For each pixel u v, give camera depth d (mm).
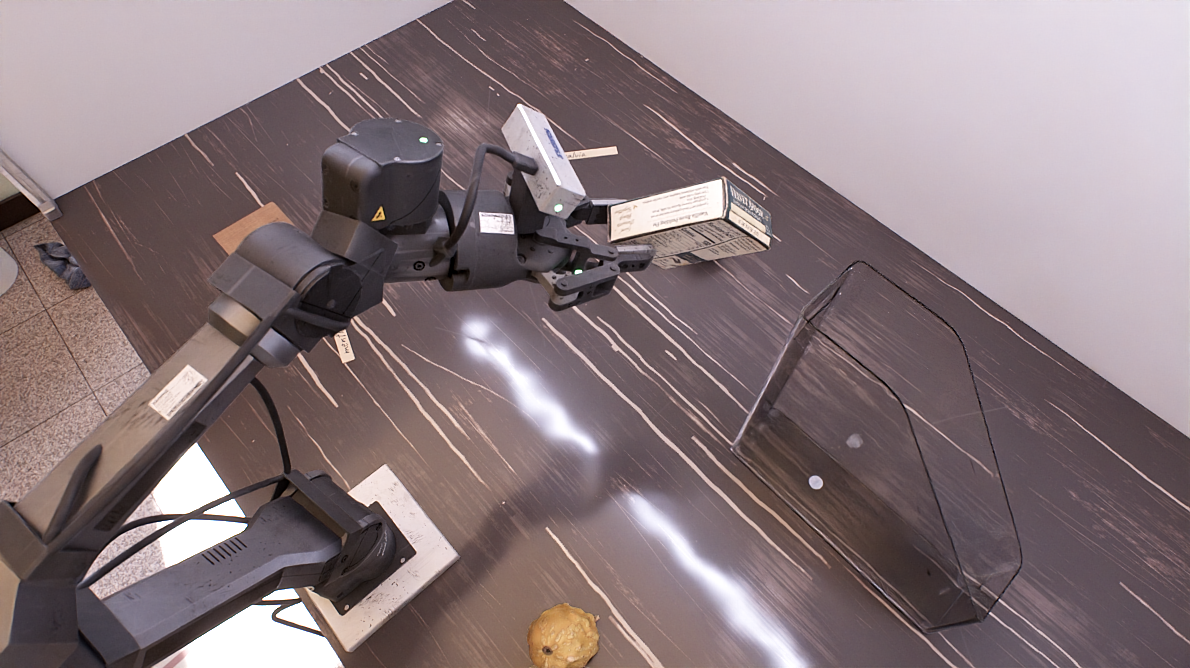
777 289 926
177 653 1311
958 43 751
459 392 837
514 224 481
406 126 439
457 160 1037
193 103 1031
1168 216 695
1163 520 773
